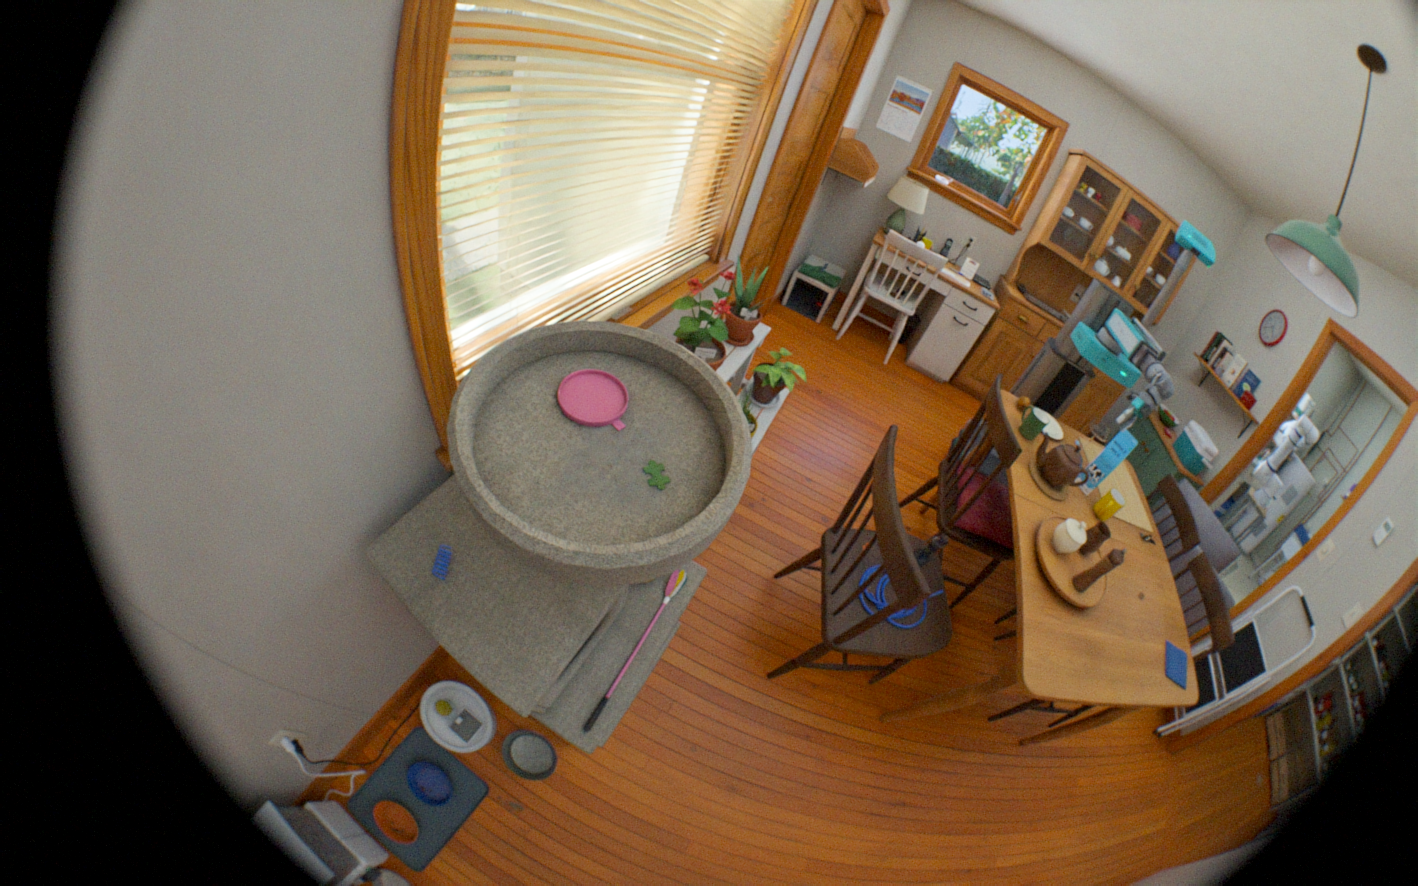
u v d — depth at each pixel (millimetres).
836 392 2404
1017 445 990
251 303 179
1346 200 524
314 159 209
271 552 198
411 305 391
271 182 170
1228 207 1833
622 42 585
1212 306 2055
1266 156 1026
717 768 688
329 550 310
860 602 909
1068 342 1644
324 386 296
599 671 540
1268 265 1475
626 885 271
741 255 1690
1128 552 888
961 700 688
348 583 345
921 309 3211
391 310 377
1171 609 681
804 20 1033
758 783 668
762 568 1348
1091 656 560
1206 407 1814
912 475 2010
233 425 163
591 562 284
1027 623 641
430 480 533
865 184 2400
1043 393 1754
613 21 524
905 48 2480
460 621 355
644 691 843
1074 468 1005
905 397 2599
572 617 441
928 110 2609
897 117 2707
